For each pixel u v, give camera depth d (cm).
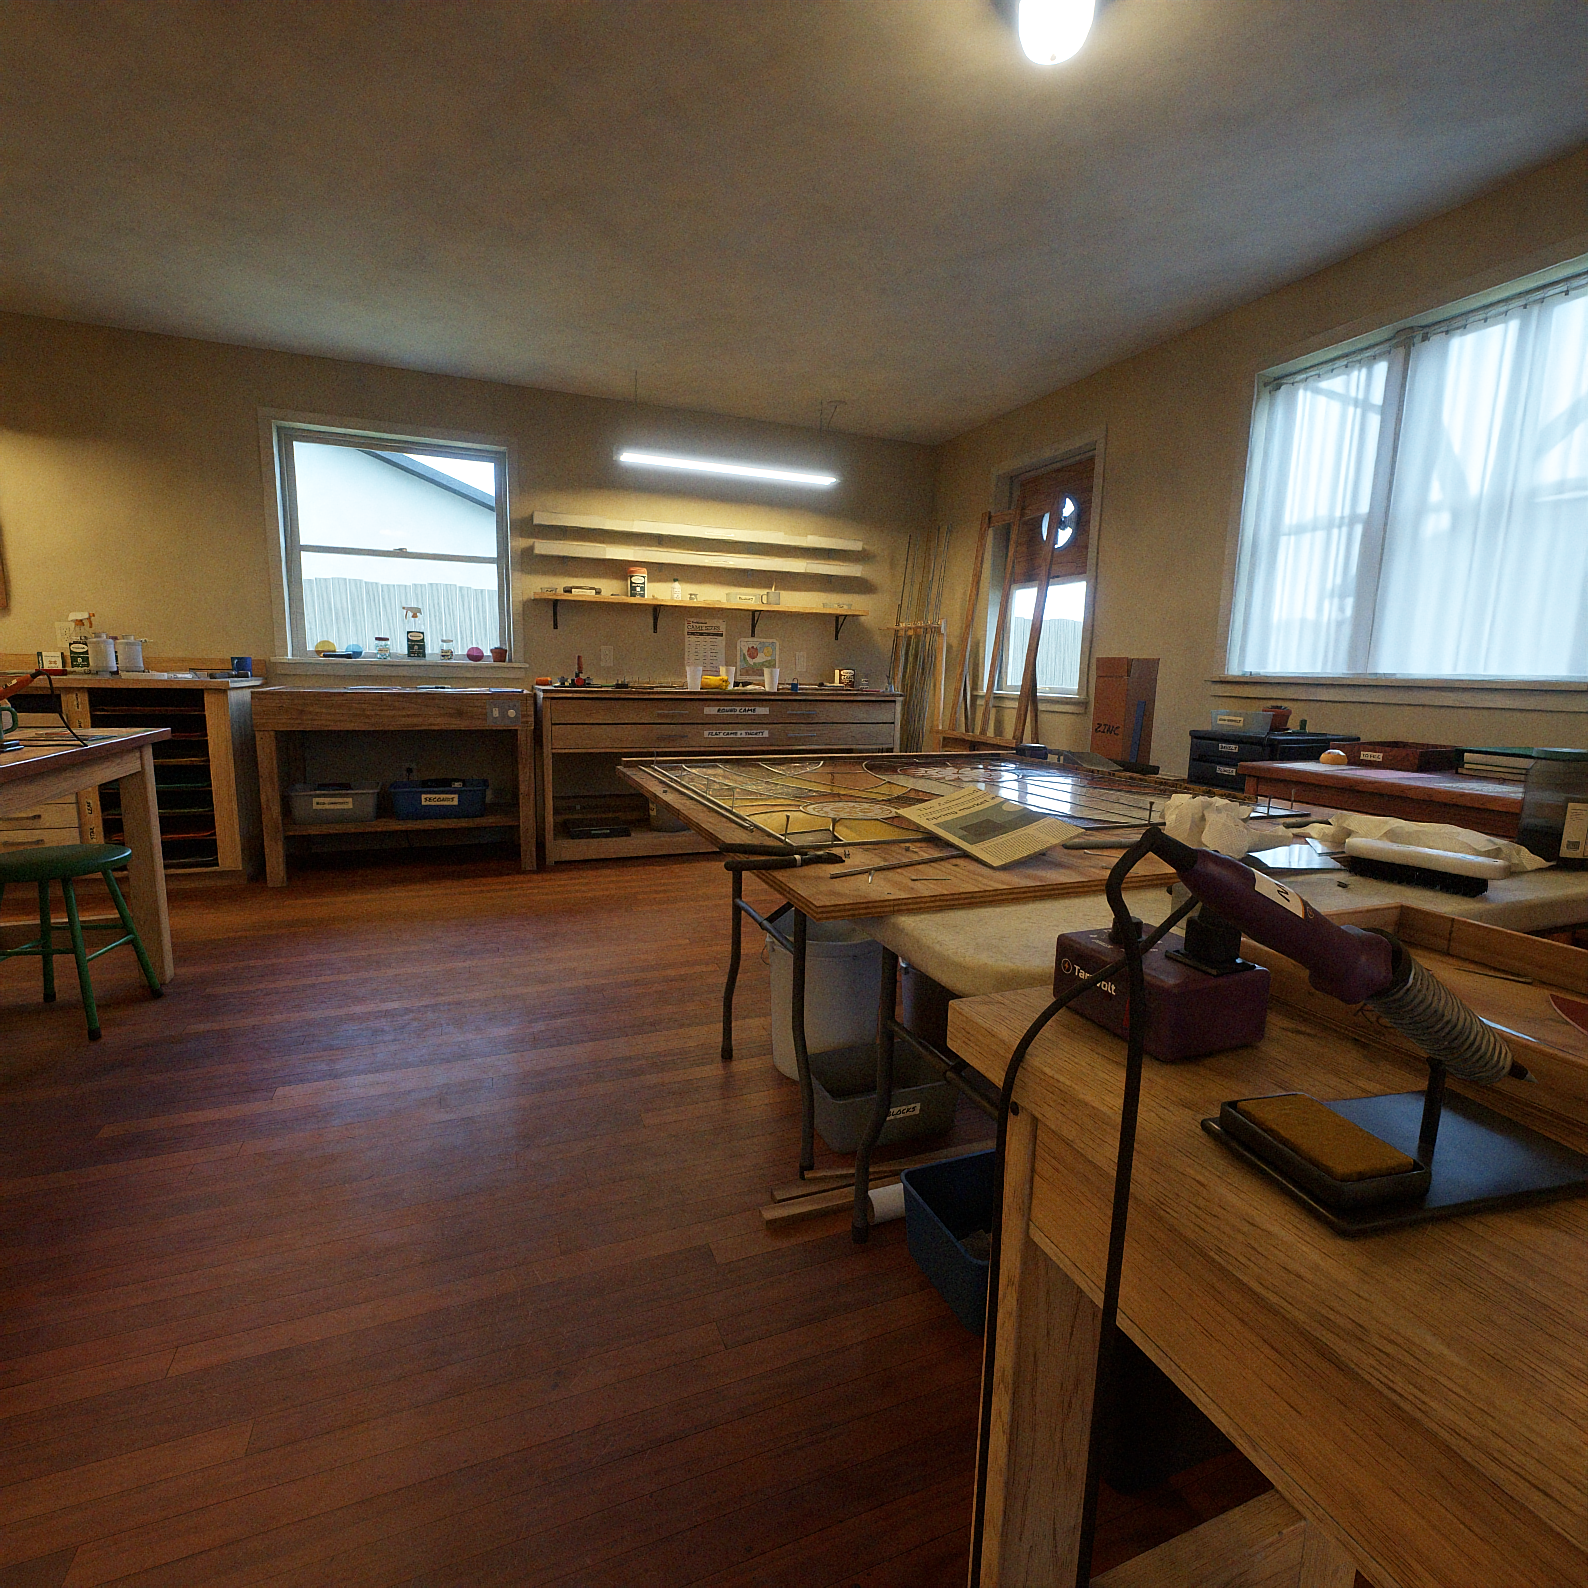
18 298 335.5
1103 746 331.2
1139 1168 43.9
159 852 247.1
